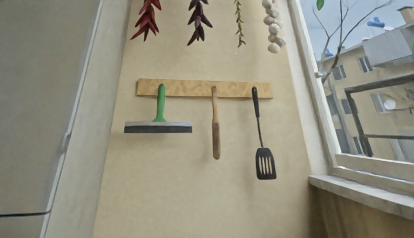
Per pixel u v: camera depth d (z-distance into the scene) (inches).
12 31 19.61
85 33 20.60
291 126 36.51
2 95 17.20
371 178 28.23
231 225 29.26
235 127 35.00
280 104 37.96
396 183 25.35
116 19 30.04
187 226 28.48
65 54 19.40
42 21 20.48
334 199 29.89
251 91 37.58
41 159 15.75
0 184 14.82
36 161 15.65
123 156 30.80
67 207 17.94
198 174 31.24
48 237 15.04
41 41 19.60
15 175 15.15
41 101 17.41
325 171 34.35
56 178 15.59
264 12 46.85
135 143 31.76
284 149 34.66
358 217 26.35
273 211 30.71
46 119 16.90
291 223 30.44
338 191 27.93
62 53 19.40
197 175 31.17
